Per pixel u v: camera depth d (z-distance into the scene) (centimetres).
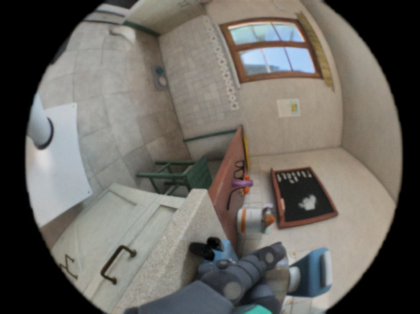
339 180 50.7
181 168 150.1
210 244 15.6
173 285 7.9
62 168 13.6
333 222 30.0
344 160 63.4
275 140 122.4
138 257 12.3
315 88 73.4
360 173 36.2
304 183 69.3
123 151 73.2
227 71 101.3
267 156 131.9
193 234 16.2
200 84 117.8
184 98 132.0
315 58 53.9
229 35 76.1
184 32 80.4
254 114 117.3
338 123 75.4
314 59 54.4
